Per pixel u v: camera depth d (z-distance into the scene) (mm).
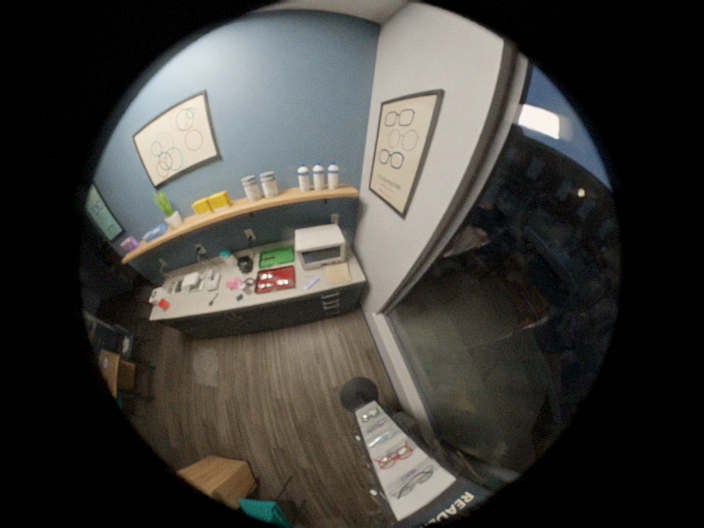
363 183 946
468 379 1097
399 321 1721
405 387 846
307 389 1087
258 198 685
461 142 235
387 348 1090
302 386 1102
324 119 542
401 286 849
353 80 369
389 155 557
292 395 1013
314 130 582
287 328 1534
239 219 839
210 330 994
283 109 422
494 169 230
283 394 1001
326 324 1635
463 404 876
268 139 528
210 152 405
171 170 310
